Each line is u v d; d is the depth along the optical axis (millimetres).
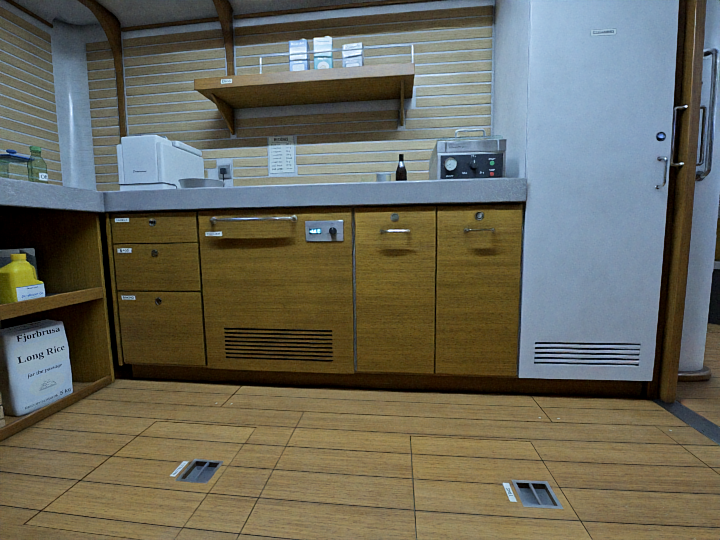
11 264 1303
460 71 1826
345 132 1935
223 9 1835
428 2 1811
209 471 1084
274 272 1530
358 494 939
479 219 1402
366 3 1832
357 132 1927
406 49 1846
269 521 851
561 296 1399
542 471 1016
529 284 1409
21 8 1775
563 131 1331
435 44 1826
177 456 1110
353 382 1606
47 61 1938
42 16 1897
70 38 2036
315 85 1696
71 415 1367
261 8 1905
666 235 1360
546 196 1365
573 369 1425
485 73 1813
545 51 1308
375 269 1476
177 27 1980
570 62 1301
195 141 2041
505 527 822
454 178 1444
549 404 1416
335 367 1545
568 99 1317
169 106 2033
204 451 1137
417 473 1019
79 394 1492
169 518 861
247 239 1528
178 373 1708
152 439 1205
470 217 1407
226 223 1531
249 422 1313
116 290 1641
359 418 1334
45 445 1164
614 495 912
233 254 1543
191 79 1999
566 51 1299
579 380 1485
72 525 835
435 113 1864
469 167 1433
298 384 1639
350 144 1935
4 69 1713
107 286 2211
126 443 1179
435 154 1498
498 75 1729
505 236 1400
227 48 1940
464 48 1812
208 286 1574
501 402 1442
